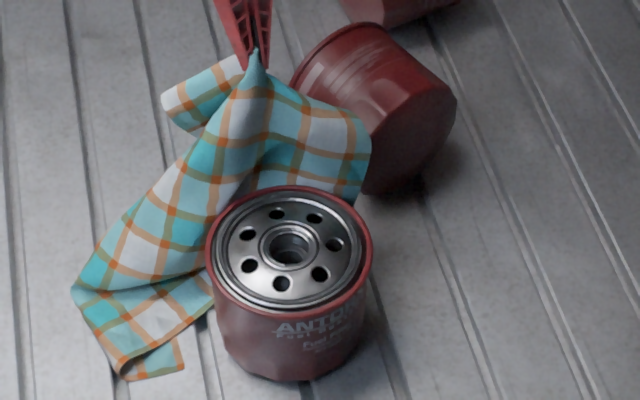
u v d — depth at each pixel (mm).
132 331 765
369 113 782
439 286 797
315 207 732
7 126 909
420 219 836
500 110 907
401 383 762
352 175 737
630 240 824
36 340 767
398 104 778
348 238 718
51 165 867
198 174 717
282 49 951
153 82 942
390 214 838
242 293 687
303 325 690
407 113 784
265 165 733
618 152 879
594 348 766
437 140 831
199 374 751
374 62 798
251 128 698
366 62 798
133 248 759
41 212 838
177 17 975
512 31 966
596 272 806
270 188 739
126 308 779
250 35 666
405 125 789
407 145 806
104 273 772
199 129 728
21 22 970
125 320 771
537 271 816
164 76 929
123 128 892
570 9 985
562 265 810
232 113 689
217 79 691
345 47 807
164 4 986
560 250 818
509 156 876
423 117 797
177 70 934
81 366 754
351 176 738
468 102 914
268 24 671
